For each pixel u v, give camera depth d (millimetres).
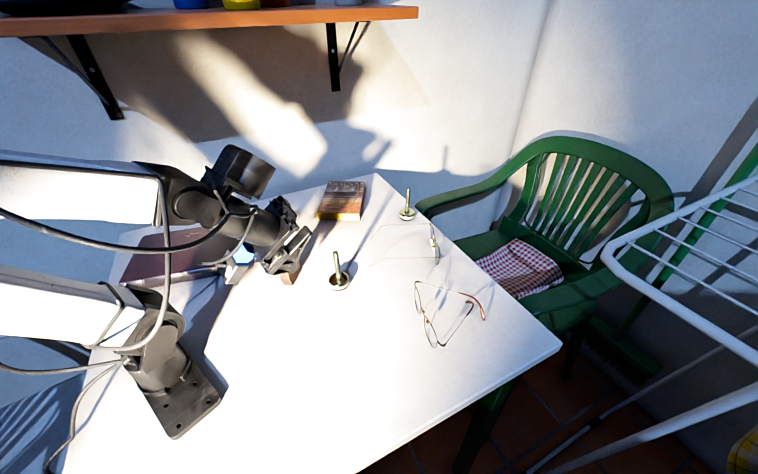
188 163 791
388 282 634
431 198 1052
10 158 263
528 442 1041
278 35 731
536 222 1135
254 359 503
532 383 1197
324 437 414
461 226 1449
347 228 778
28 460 665
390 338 532
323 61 805
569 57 1010
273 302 595
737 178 705
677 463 993
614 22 877
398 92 946
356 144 976
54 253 764
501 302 592
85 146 681
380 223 794
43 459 666
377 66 875
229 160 419
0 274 287
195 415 427
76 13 452
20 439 695
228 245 684
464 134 1155
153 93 685
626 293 1061
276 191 939
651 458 1004
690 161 816
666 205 790
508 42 1027
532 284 982
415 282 583
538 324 552
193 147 776
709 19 716
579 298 714
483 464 994
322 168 967
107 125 679
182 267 631
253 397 456
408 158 1097
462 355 506
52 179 281
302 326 552
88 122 662
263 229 483
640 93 870
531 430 1070
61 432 706
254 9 533
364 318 564
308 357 505
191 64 687
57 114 634
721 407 364
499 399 650
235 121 787
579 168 988
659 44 806
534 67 1126
